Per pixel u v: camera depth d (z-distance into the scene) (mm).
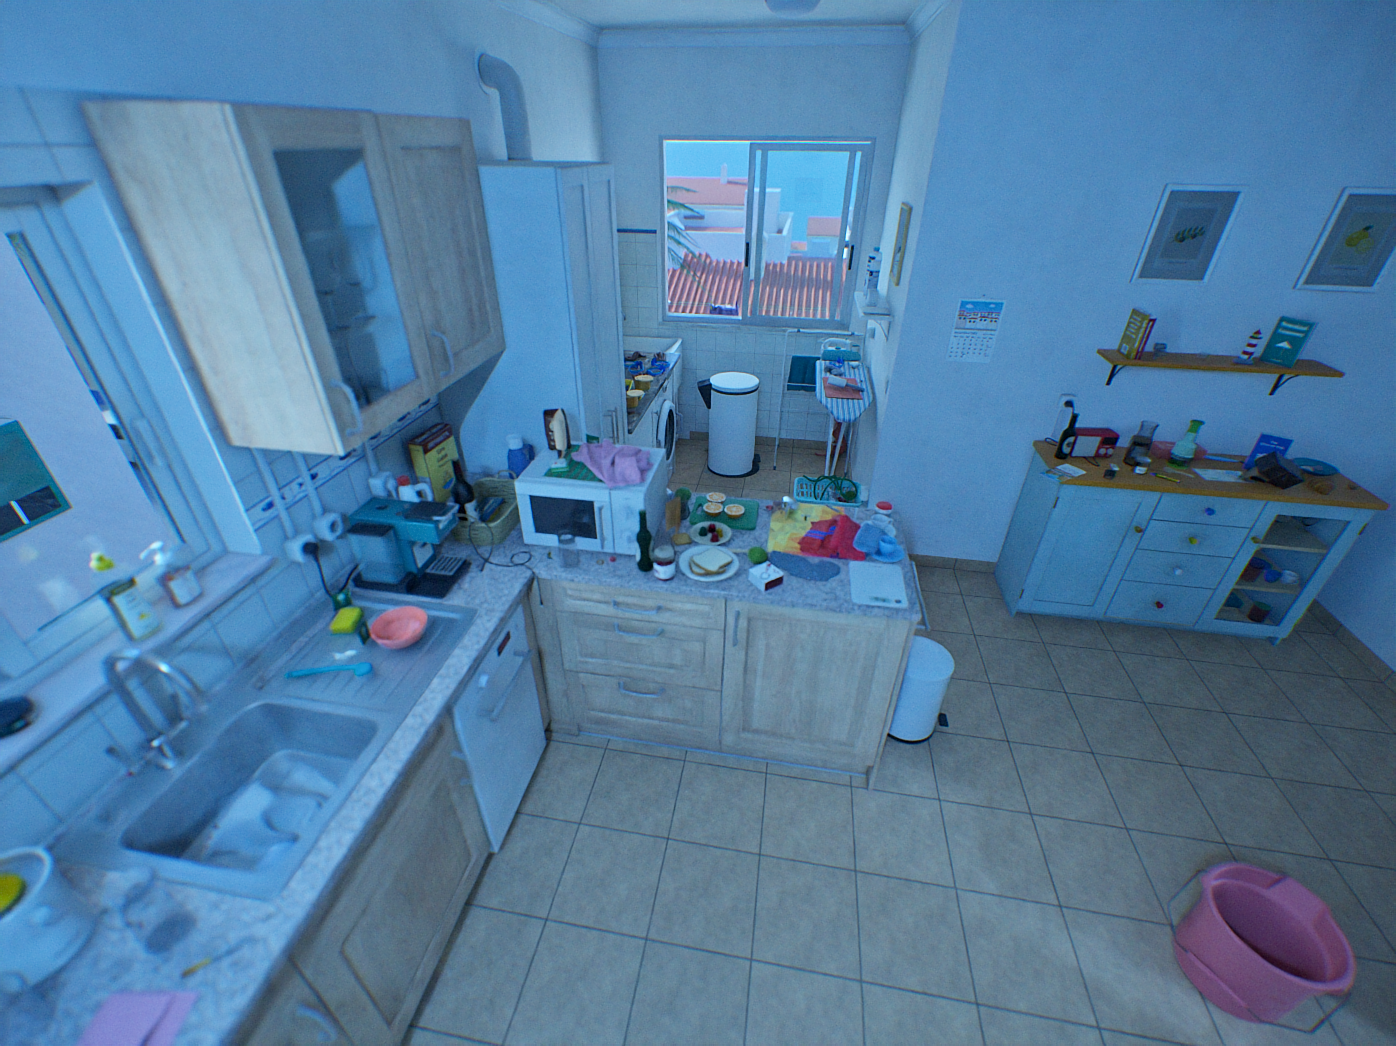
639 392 3296
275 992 1134
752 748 2438
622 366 2852
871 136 3813
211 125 1150
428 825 1608
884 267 3759
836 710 2157
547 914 1974
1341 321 2626
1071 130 2442
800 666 2076
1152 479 2743
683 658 2150
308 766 1567
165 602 1518
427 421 2402
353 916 1332
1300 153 2361
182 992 1022
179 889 1163
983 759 2483
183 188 1222
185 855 1387
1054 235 2638
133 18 1259
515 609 1991
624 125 4007
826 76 3694
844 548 2084
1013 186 2571
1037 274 2726
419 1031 1713
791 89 3756
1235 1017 1756
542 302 2179
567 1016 1745
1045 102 2410
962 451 3212
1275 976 1608
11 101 1075
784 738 2287
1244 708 2718
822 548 2121
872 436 3553
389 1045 1523
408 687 1599
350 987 1346
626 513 1961
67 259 1272
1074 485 2774
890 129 3778
